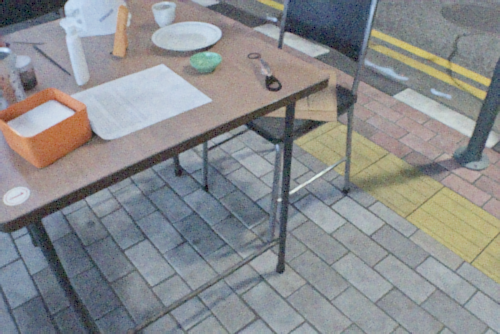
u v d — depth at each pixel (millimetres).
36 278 1462
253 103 906
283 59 1062
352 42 1432
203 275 1487
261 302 1410
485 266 1508
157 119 860
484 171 1913
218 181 1856
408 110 2294
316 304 1403
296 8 1558
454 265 1516
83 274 1480
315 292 1439
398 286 1453
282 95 932
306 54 2791
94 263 1522
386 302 1406
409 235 1630
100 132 826
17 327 1317
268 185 1841
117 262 1524
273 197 1454
